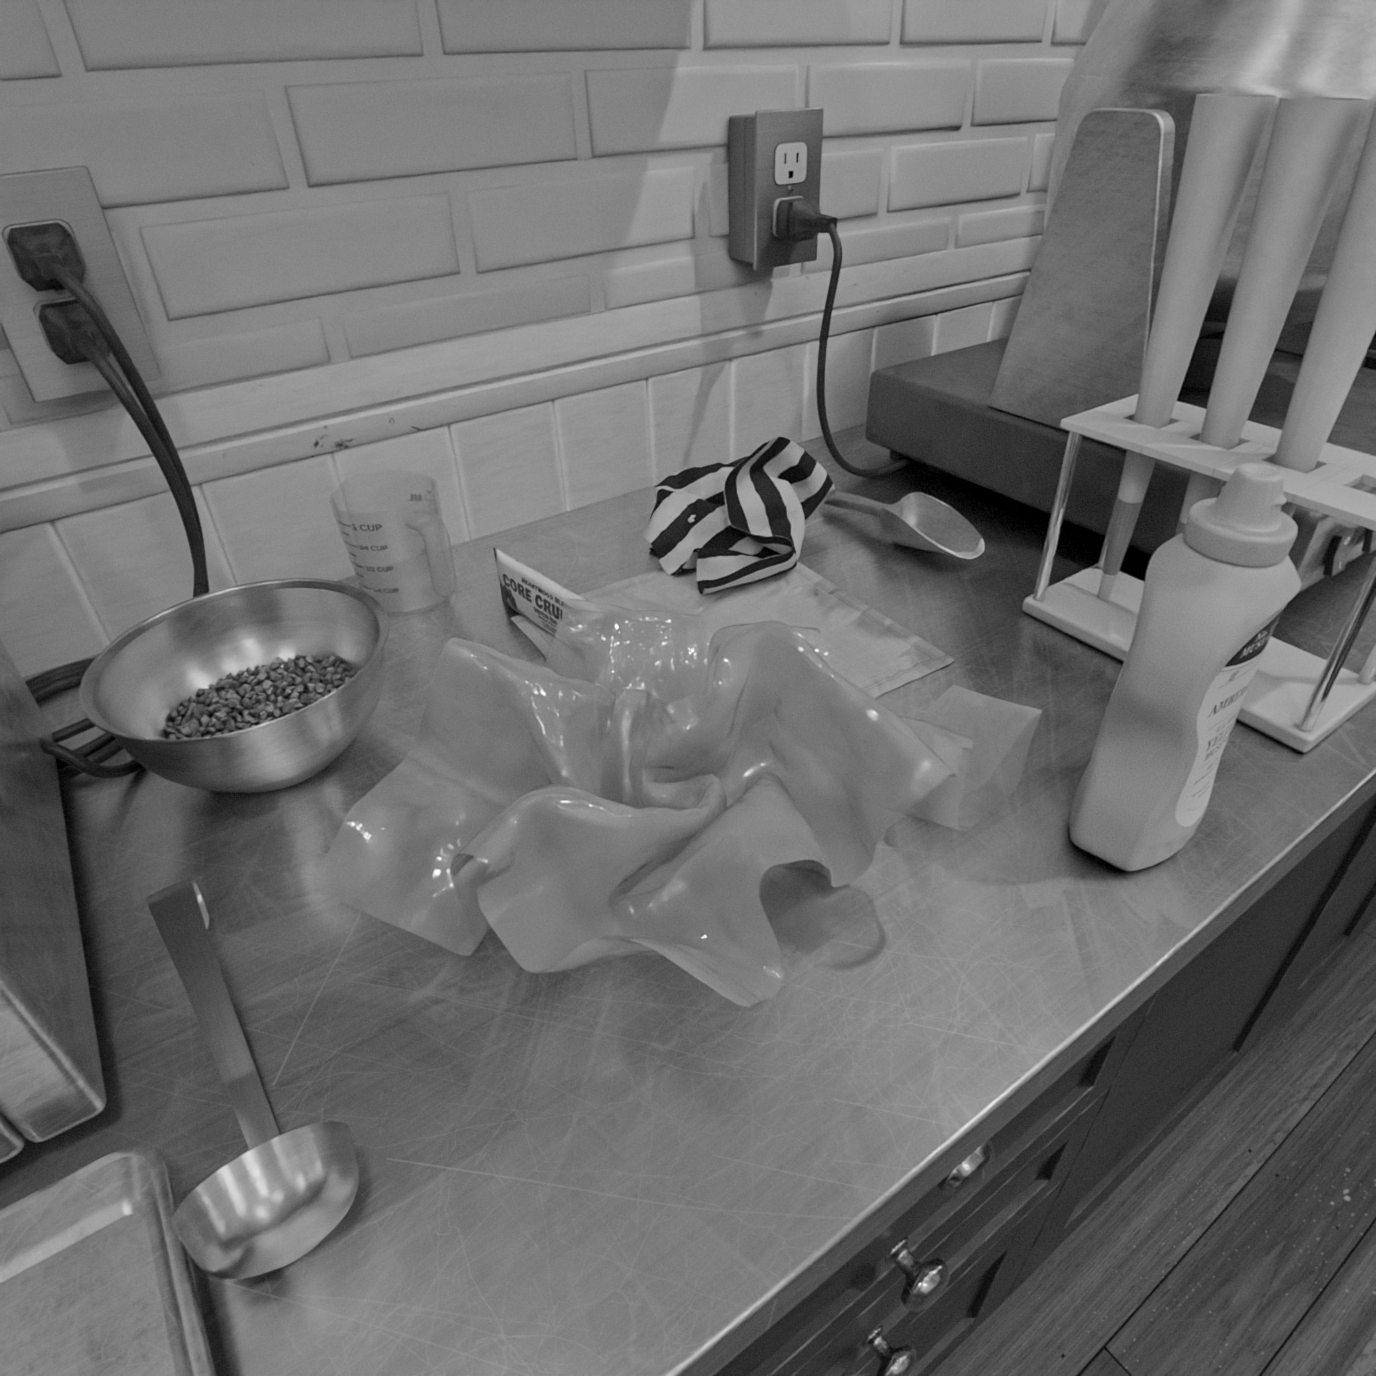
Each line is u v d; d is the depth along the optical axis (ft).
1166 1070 2.792
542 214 2.157
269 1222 0.861
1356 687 1.717
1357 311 1.390
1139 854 1.360
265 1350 0.900
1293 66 1.728
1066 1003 1.213
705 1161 1.053
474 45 1.897
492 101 1.967
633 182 2.252
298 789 1.621
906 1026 1.193
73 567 1.936
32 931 1.061
